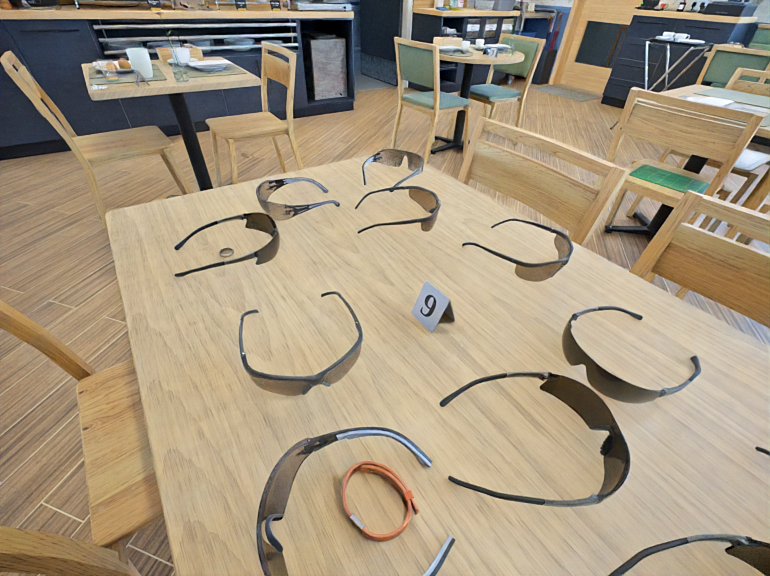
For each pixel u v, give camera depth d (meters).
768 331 1.585
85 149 1.701
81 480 1.019
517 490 0.347
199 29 3.345
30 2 2.367
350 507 0.331
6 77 2.414
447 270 0.612
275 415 0.397
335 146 3.146
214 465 0.354
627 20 4.670
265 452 0.366
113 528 0.552
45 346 0.687
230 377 0.433
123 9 2.640
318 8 3.252
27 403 1.191
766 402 0.434
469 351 0.478
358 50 6.641
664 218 2.045
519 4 4.882
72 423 1.145
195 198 0.774
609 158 1.690
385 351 0.472
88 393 0.726
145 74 1.601
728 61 2.985
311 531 0.315
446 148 3.122
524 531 0.321
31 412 1.168
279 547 0.293
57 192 2.313
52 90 2.572
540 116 4.149
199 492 0.335
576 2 4.924
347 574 0.293
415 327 0.507
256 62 3.205
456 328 0.509
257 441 0.374
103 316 1.504
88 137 1.823
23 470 1.033
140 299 0.529
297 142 3.186
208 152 2.929
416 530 0.319
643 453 0.380
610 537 0.320
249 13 2.962
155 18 2.656
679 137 1.412
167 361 0.447
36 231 1.964
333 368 0.396
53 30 2.393
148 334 0.479
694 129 1.368
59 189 2.345
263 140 3.192
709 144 1.354
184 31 3.292
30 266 1.734
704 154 1.377
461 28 4.417
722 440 0.395
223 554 0.300
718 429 0.405
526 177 0.985
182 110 1.853
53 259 1.782
